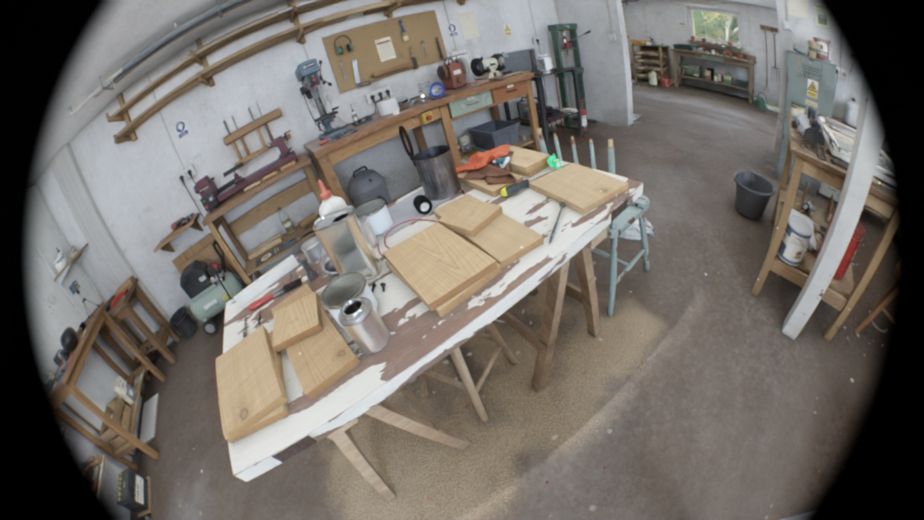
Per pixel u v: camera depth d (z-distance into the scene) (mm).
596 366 1134
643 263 1502
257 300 739
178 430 1167
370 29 2095
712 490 566
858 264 775
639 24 5015
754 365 837
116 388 977
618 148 2756
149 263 1700
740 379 829
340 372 495
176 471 917
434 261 644
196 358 1706
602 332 1254
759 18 2553
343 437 603
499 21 2713
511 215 791
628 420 912
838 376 520
